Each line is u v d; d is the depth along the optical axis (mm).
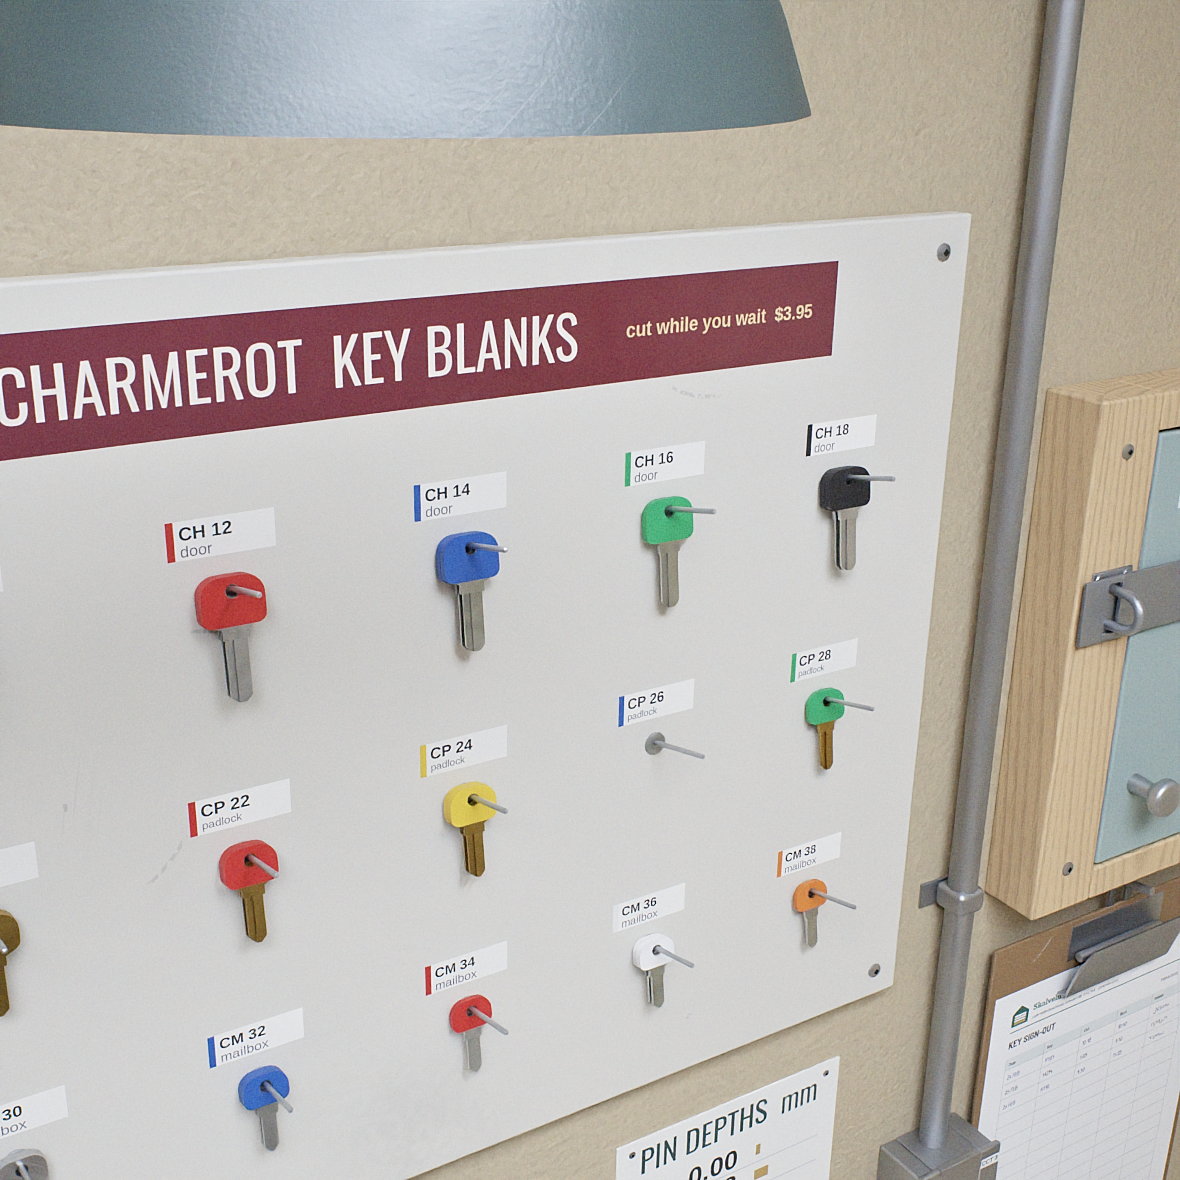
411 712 679
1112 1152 1132
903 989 954
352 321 607
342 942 698
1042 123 770
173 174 569
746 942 841
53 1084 642
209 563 607
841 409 757
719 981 839
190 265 575
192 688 620
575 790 743
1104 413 825
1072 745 901
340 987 705
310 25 211
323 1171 733
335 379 610
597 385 677
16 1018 624
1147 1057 1115
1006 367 818
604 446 689
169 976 655
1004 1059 1018
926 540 818
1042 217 783
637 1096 856
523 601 692
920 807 908
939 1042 961
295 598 632
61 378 554
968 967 983
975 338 813
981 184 782
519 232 652
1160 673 925
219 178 579
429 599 666
